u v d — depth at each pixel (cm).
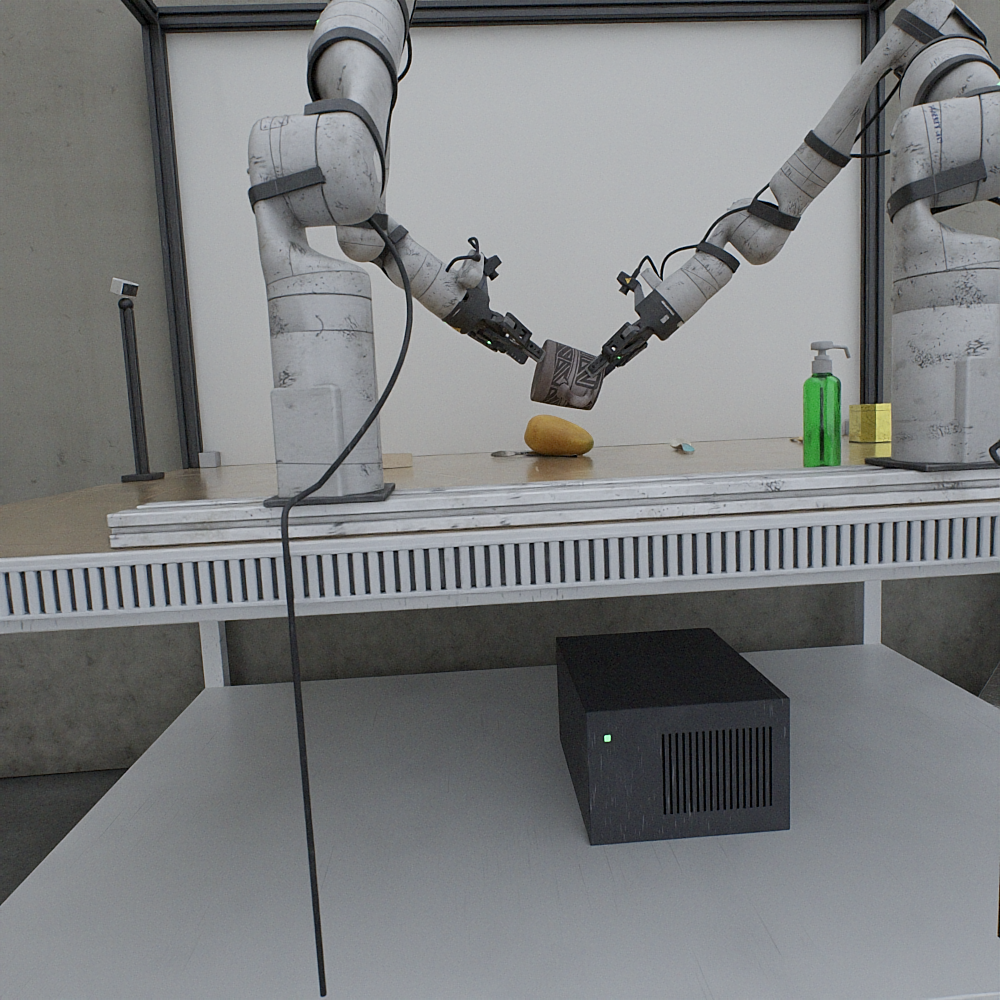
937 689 156.0
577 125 174.3
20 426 177.1
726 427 184.2
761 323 181.9
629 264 178.5
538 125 173.8
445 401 179.6
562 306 178.7
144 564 58.3
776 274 180.8
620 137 175.2
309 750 141.6
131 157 172.8
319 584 59.6
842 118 99.8
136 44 170.2
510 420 181.0
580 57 172.7
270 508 62.6
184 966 86.3
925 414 66.7
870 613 185.8
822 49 175.6
